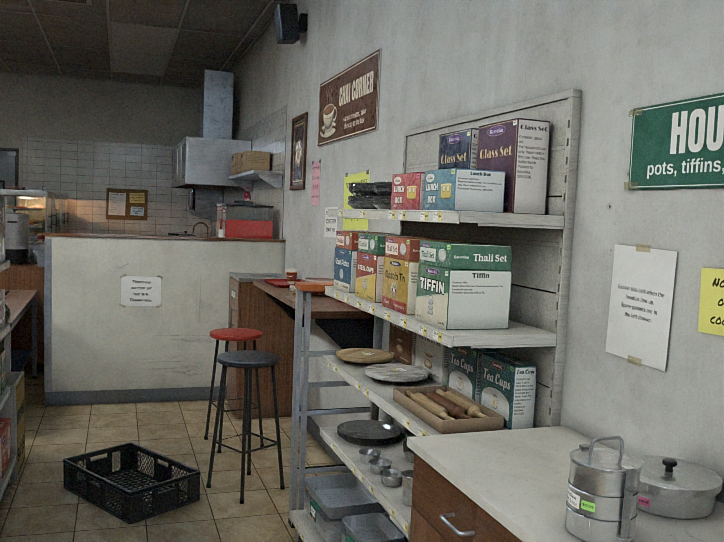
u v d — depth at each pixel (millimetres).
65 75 8781
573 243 1955
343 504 2885
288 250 5242
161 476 3610
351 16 3877
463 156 2279
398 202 2336
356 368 2797
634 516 1238
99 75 8751
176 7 5648
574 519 1255
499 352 2287
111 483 3203
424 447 1740
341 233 2875
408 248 2210
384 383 2564
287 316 4852
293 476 3147
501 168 2050
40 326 5786
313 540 2781
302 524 2922
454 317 1950
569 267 1962
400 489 2393
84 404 4975
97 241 4906
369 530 2670
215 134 7279
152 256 5037
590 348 1877
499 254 1977
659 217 1639
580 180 1927
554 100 1996
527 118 2143
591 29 1883
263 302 4789
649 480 1383
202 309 5189
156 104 9195
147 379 5107
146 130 9186
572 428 1946
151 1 5493
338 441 2878
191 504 3376
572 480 1264
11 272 5675
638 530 1300
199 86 9311
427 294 2063
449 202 1977
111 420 4641
